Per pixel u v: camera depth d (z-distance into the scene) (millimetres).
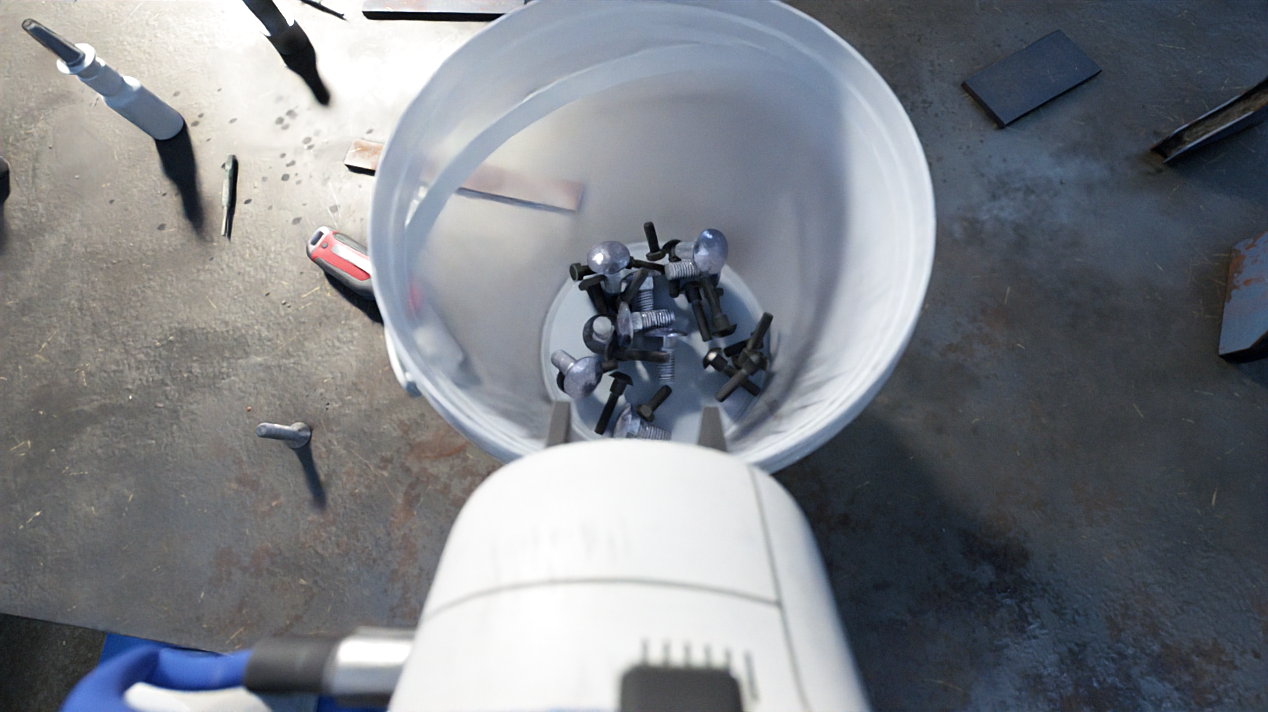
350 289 399
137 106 411
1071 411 352
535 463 99
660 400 351
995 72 423
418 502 353
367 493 356
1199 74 423
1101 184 399
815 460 350
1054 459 344
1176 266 378
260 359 386
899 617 322
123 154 443
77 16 490
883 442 352
